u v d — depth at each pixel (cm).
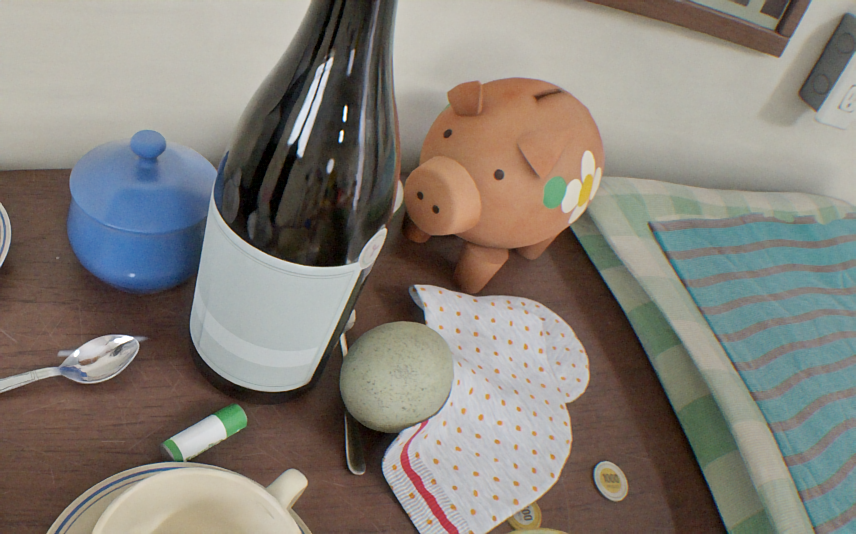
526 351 35.3
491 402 32.8
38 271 41.0
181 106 45.4
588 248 41.7
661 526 27.8
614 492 29.3
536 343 35.4
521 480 30.2
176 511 26.6
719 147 45.1
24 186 46.7
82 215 35.5
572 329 37.5
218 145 48.2
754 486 26.7
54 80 43.5
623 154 47.0
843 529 24.0
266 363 30.7
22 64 42.4
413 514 29.6
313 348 29.9
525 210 32.4
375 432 33.0
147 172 34.6
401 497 30.2
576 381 34.4
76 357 36.2
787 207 42.0
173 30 40.5
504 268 41.2
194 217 34.0
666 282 36.0
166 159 35.5
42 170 47.9
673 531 27.4
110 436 33.3
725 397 28.7
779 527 22.7
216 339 31.8
